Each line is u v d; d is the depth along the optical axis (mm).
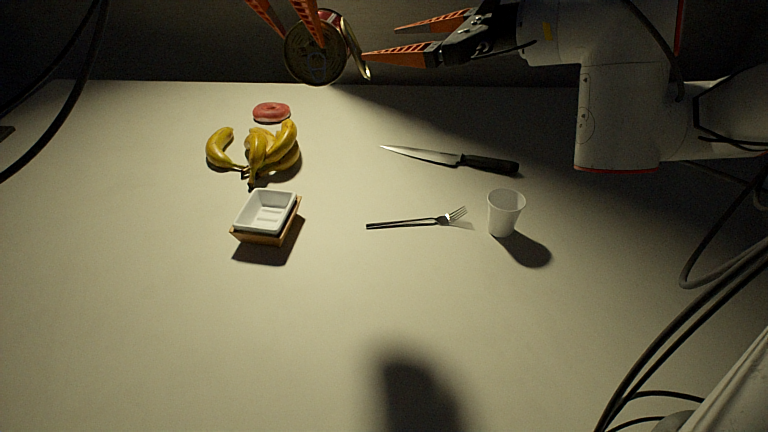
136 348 683
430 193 977
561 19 447
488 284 787
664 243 871
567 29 448
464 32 495
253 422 602
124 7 1626
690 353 691
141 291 764
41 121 1178
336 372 657
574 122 1219
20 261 811
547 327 722
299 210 928
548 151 1110
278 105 1224
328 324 719
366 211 929
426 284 785
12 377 646
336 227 891
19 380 642
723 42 1384
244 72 1792
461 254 841
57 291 762
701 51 1399
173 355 674
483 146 1123
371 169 1041
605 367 671
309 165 1049
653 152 450
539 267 819
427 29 602
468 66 1398
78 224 886
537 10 458
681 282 342
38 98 1271
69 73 1770
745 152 451
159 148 1092
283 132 1013
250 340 695
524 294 772
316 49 615
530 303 757
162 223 892
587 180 1022
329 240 863
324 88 1351
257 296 759
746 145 427
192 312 733
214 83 1363
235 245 849
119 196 953
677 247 864
